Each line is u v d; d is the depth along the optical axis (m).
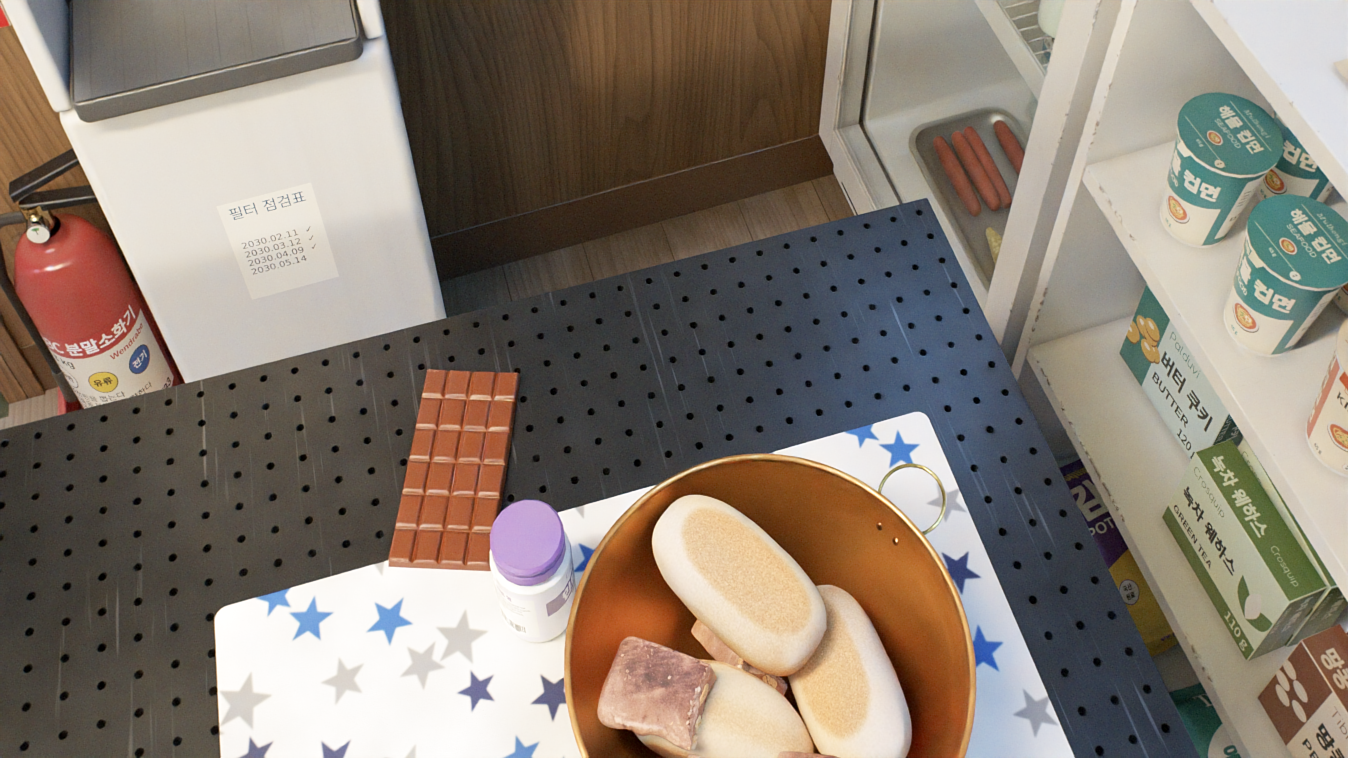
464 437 0.932
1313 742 1.147
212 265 1.320
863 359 0.982
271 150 1.242
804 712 0.763
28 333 1.791
